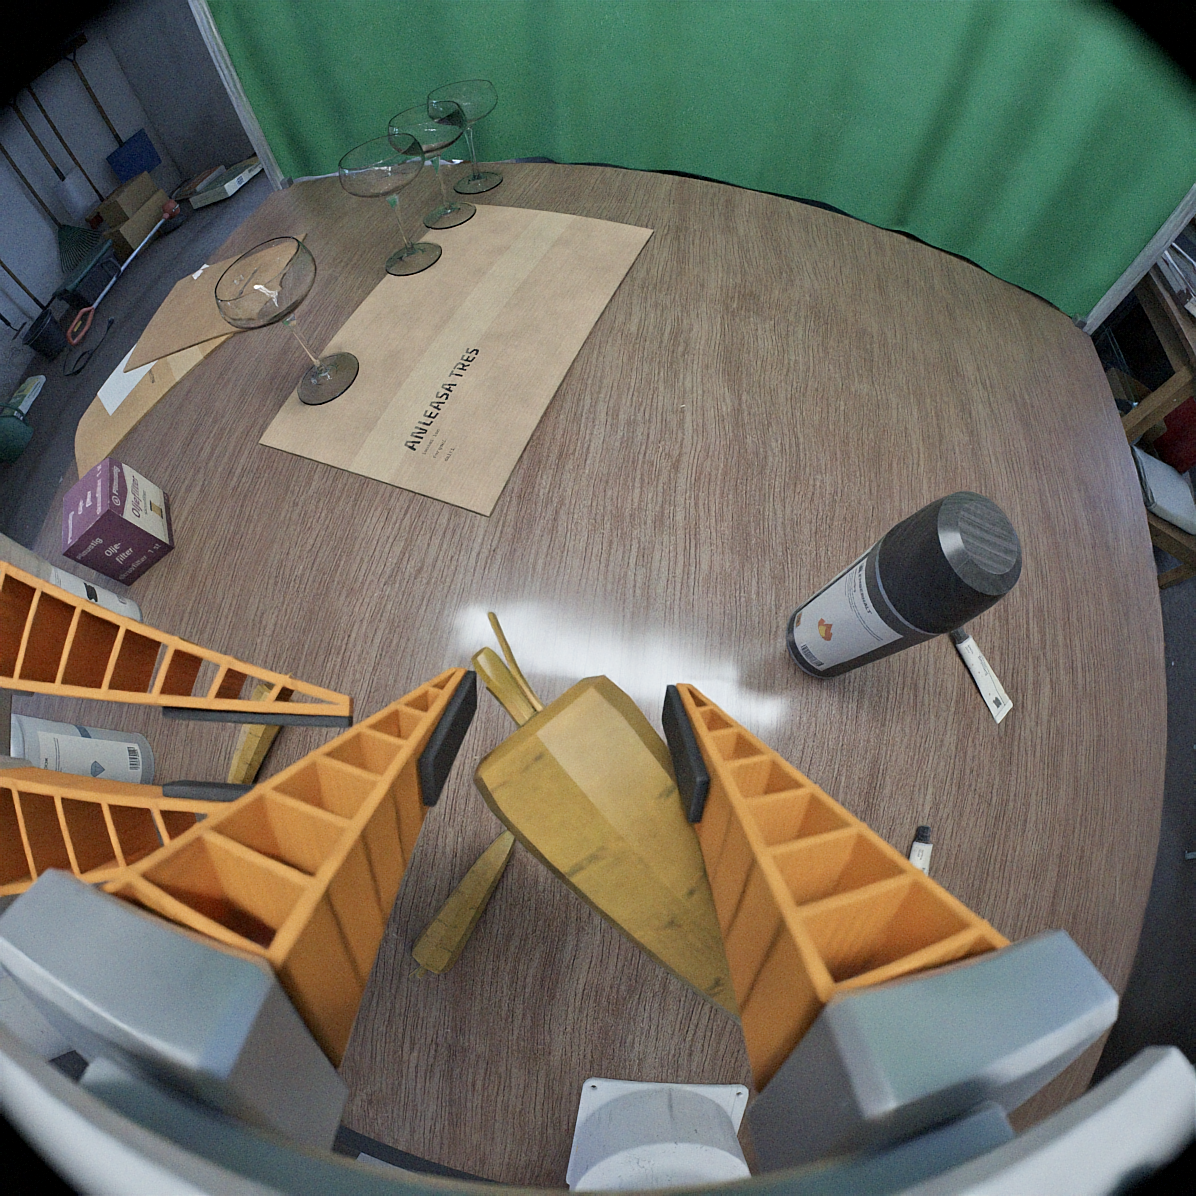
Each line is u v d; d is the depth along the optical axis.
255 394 0.454
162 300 1.631
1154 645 0.372
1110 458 0.442
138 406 0.458
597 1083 0.276
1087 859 0.314
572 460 0.421
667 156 0.550
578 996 0.302
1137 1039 0.720
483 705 0.363
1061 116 0.262
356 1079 0.271
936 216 0.498
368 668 0.370
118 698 0.054
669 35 0.364
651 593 0.388
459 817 0.340
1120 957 0.276
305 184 0.606
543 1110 0.271
